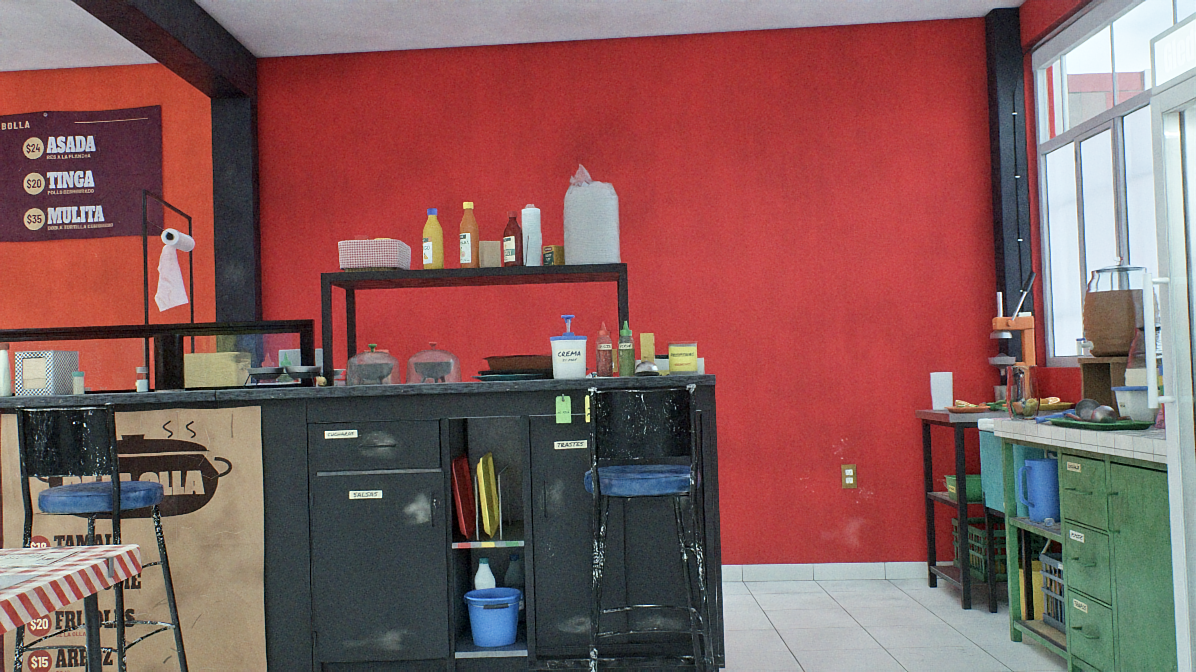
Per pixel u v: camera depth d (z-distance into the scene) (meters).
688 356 3.857
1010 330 5.176
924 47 5.365
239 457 3.745
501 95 5.526
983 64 5.340
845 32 5.398
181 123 5.656
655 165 5.454
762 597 4.983
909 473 5.312
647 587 3.758
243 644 3.719
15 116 5.722
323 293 4.007
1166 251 2.787
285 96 5.616
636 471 3.340
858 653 3.971
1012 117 5.207
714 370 5.401
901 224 5.349
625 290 3.999
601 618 3.737
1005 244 5.189
